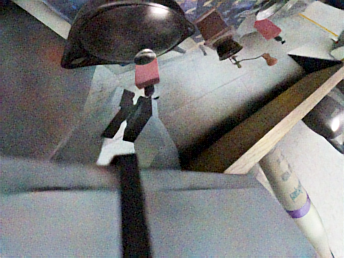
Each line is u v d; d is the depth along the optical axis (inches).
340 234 10.69
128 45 8.00
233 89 19.45
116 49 8.00
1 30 7.78
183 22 10.30
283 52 27.29
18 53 8.48
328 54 28.60
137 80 12.56
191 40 19.27
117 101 2.39
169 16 8.79
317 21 40.51
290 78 22.31
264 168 11.09
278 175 10.34
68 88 12.20
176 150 2.23
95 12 6.29
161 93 17.71
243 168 8.52
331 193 12.42
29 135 8.27
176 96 17.65
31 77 9.03
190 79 19.86
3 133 7.04
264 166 11.10
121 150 12.94
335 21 42.10
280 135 10.22
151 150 2.25
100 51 8.08
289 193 9.64
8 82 7.67
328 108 13.87
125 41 7.71
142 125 2.56
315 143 15.41
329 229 10.82
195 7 13.61
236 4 16.85
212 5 14.67
